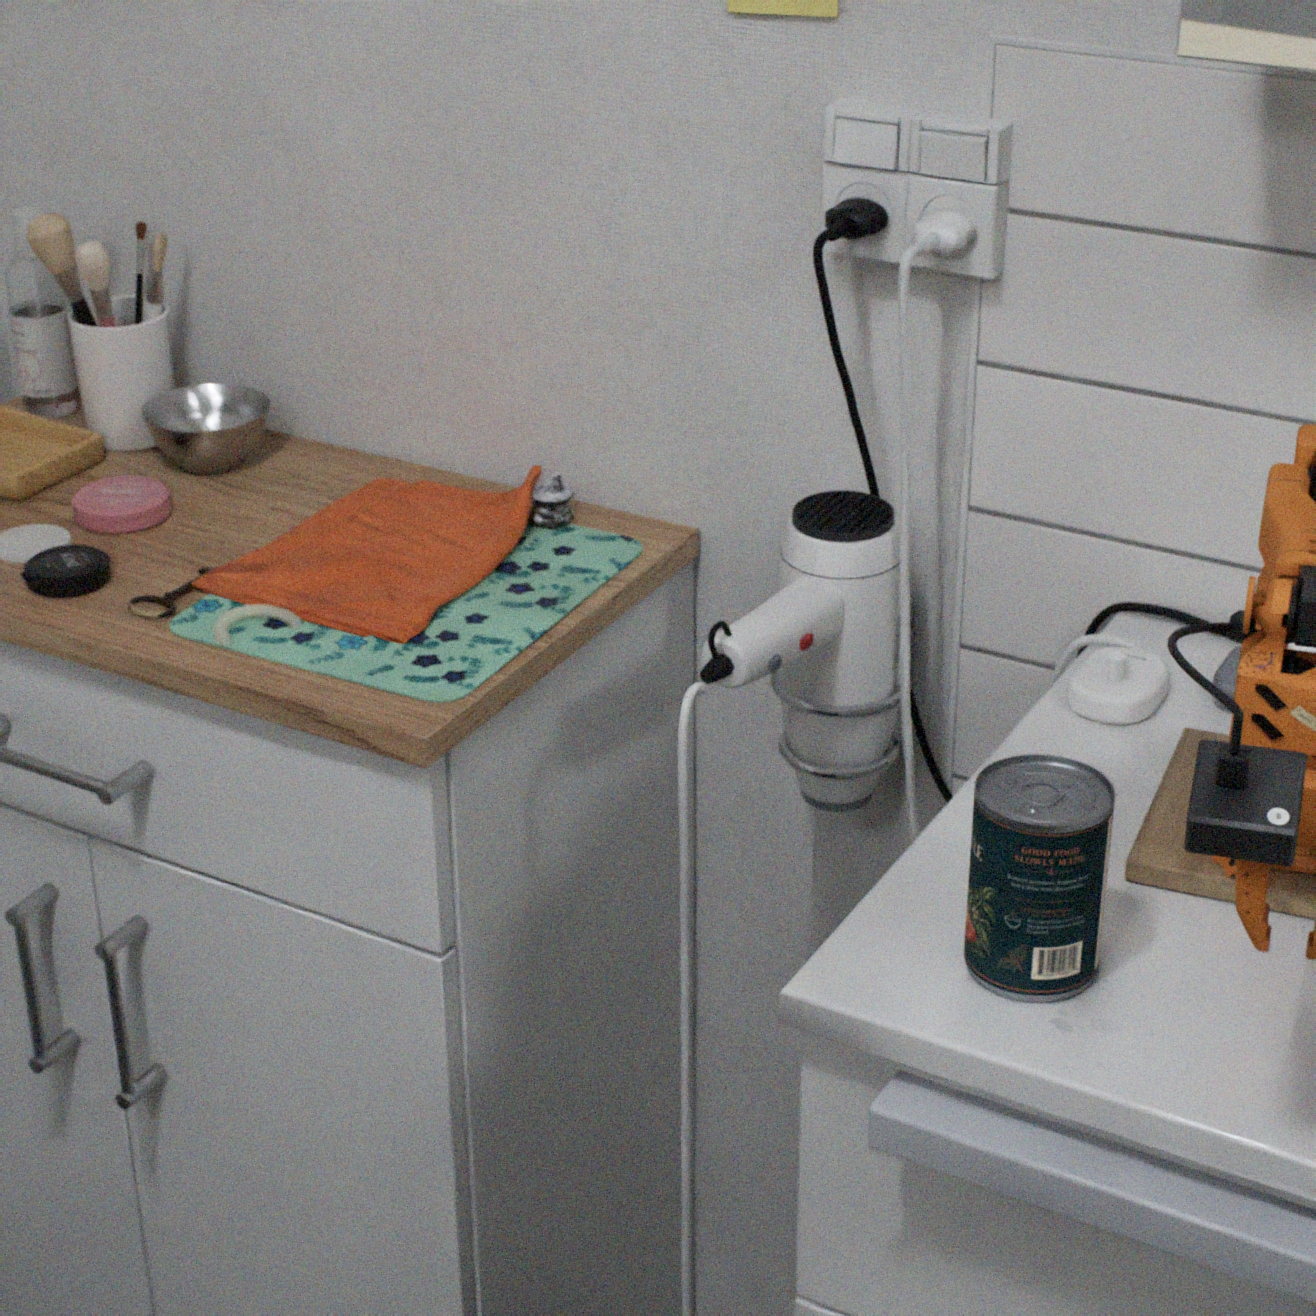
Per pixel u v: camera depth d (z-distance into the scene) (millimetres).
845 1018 1166
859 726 1561
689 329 1626
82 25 1799
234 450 1764
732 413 1636
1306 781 986
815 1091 1216
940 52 1448
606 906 1704
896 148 1463
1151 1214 1091
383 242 1734
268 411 1779
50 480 1768
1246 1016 1152
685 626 1711
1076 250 1451
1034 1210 1172
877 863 1731
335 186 1736
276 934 1595
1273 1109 1090
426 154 1681
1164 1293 1150
